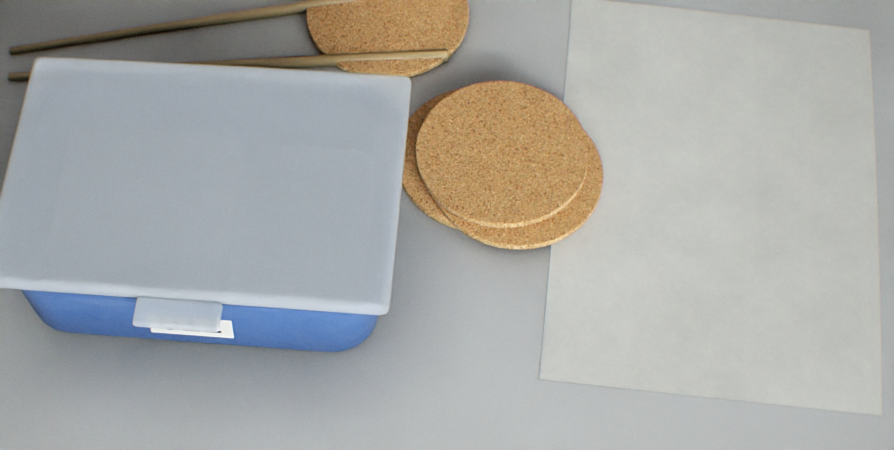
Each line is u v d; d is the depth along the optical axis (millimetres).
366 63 890
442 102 865
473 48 897
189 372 810
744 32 894
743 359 797
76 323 806
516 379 799
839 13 898
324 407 797
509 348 807
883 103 867
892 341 797
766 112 867
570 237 835
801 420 780
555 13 906
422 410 793
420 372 803
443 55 889
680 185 847
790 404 784
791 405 784
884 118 862
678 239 832
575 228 829
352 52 894
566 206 835
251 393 803
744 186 845
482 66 890
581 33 898
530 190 836
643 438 780
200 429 795
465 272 829
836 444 773
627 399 790
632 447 778
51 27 920
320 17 907
